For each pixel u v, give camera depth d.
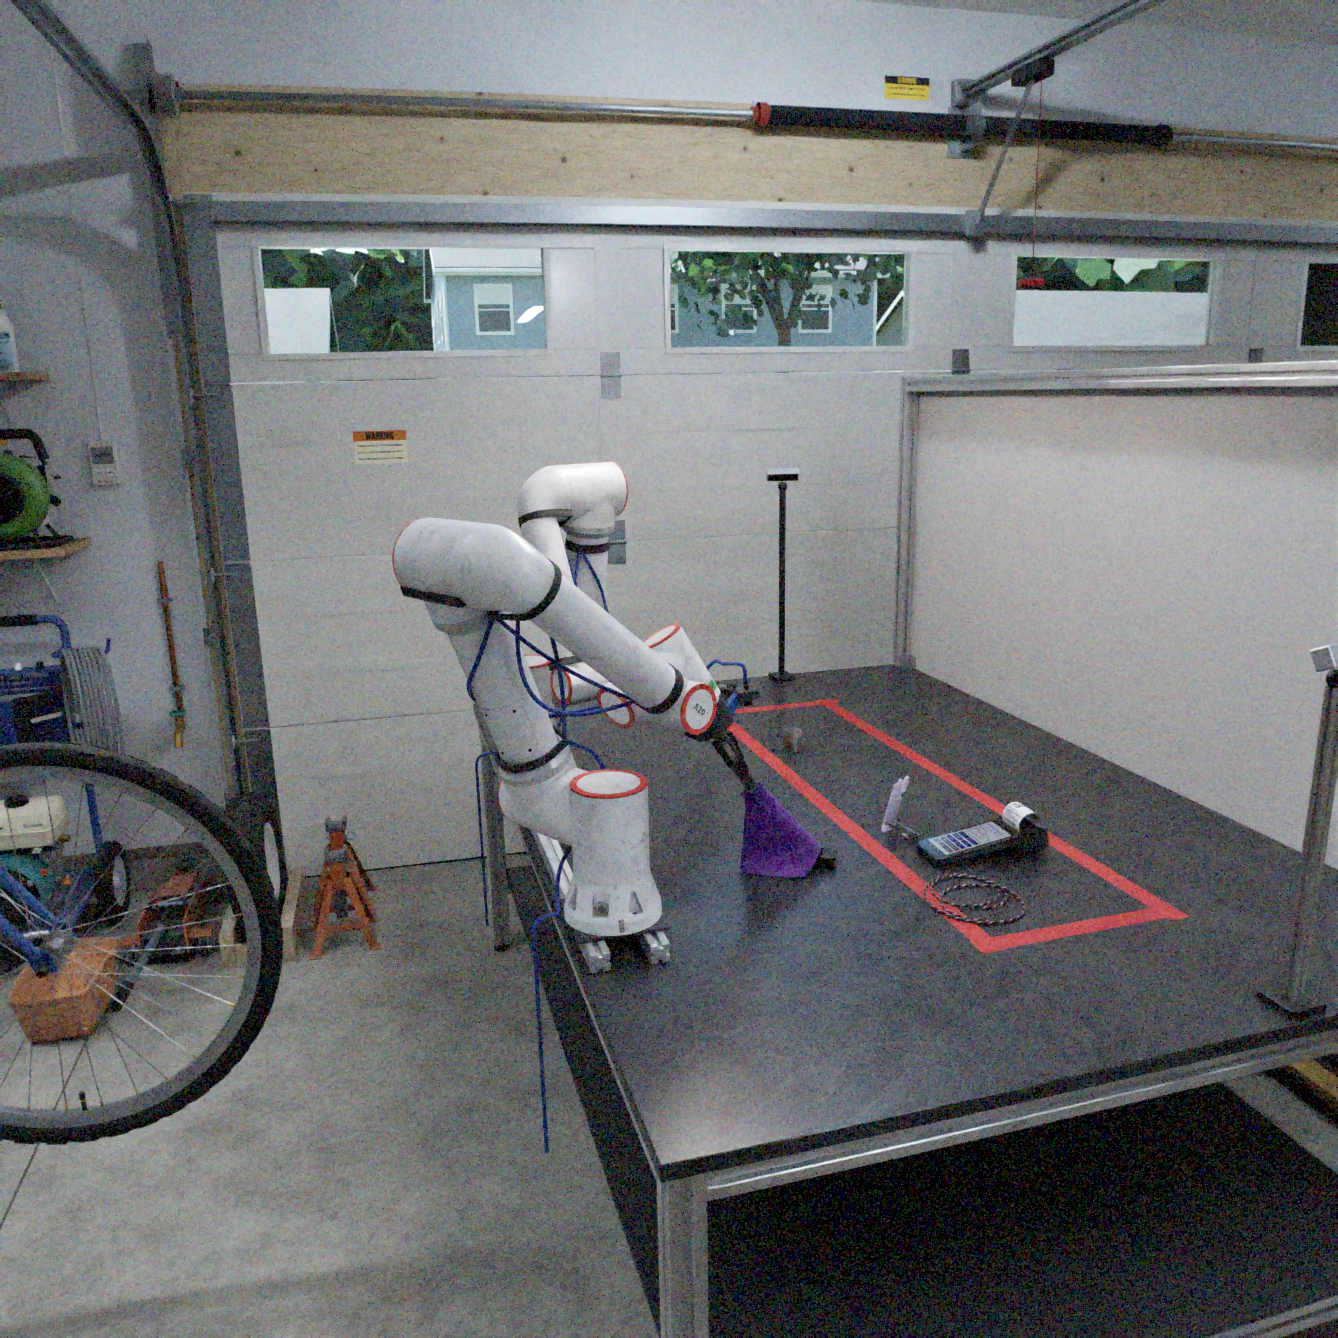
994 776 2.286
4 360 2.921
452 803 3.608
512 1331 1.794
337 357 3.190
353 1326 1.807
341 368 3.206
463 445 3.344
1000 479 2.677
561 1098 2.406
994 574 2.741
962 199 3.595
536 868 1.922
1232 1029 1.362
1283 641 1.875
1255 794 1.966
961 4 3.402
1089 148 3.660
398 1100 2.408
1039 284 3.222
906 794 2.196
